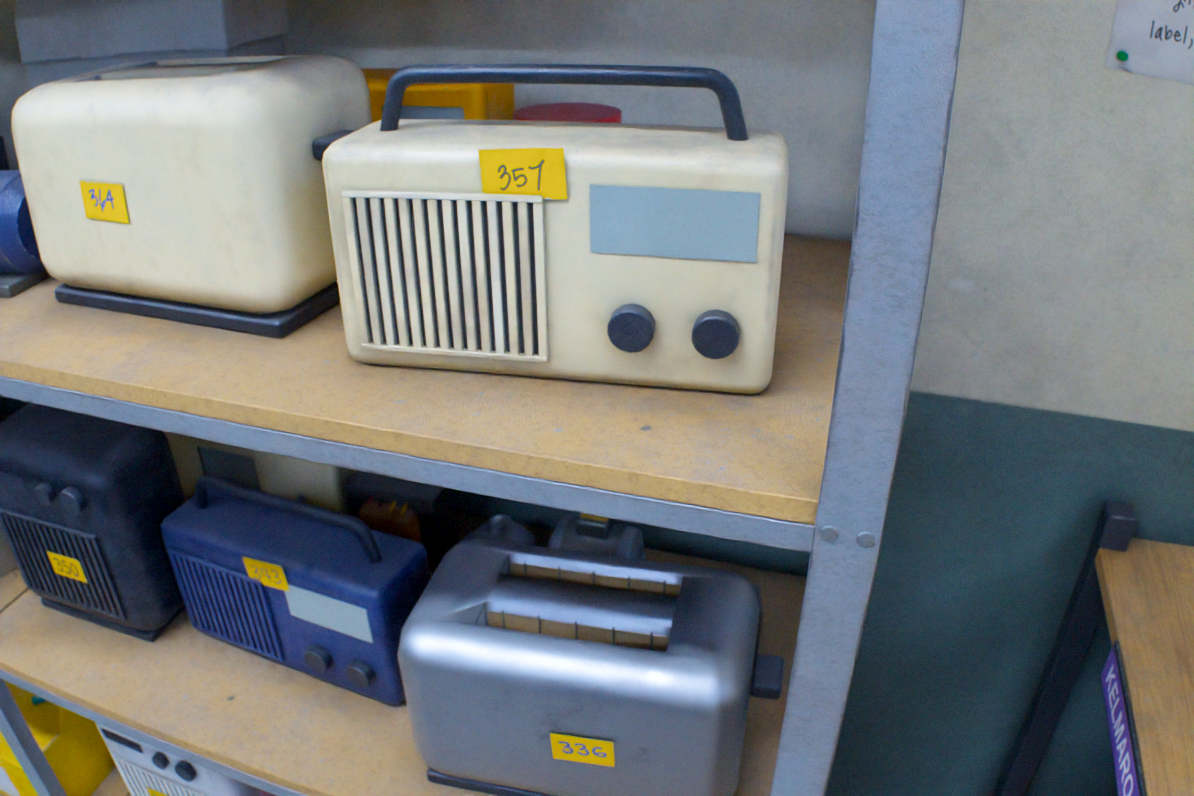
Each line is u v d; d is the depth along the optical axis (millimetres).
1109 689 716
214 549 837
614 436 516
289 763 783
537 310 545
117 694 845
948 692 1052
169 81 582
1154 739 630
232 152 563
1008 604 967
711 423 529
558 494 507
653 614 699
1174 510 853
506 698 675
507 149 501
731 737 660
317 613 814
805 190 824
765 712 844
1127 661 707
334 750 799
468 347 566
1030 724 978
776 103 793
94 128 594
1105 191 737
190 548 852
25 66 1026
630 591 724
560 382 575
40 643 902
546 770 709
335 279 684
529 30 828
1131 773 617
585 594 721
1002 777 1056
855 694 1097
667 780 685
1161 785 591
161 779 1048
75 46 806
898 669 1057
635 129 542
